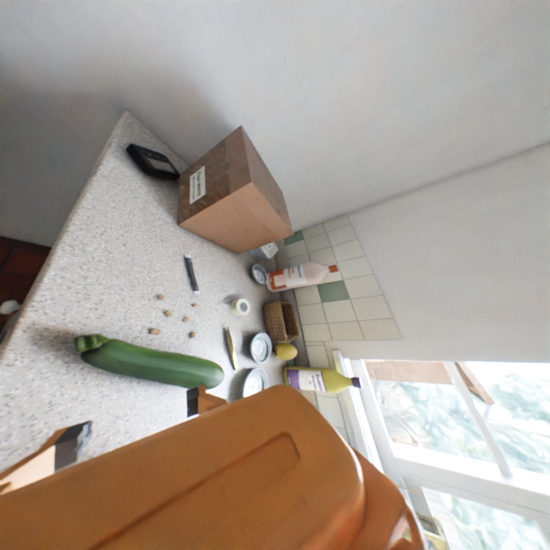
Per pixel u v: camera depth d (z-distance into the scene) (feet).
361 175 1.594
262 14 0.723
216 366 0.777
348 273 1.899
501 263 1.339
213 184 0.923
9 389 0.404
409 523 0.179
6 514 0.168
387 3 0.722
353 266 1.895
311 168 1.477
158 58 0.816
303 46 0.817
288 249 2.437
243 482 0.195
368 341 1.627
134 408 0.591
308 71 0.900
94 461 0.221
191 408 0.381
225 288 1.248
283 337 1.461
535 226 1.308
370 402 1.862
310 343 1.875
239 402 0.331
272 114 1.072
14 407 0.402
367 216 2.015
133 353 0.551
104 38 0.749
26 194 1.495
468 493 1.379
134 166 0.897
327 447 0.228
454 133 1.283
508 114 1.185
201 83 0.911
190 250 1.060
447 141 1.340
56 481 0.197
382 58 0.876
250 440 0.245
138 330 0.676
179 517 0.166
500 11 0.766
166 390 0.696
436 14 0.759
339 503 0.170
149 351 0.601
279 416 0.290
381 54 0.863
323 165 1.458
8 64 0.797
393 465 1.634
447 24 0.789
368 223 1.982
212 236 1.196
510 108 1.150
